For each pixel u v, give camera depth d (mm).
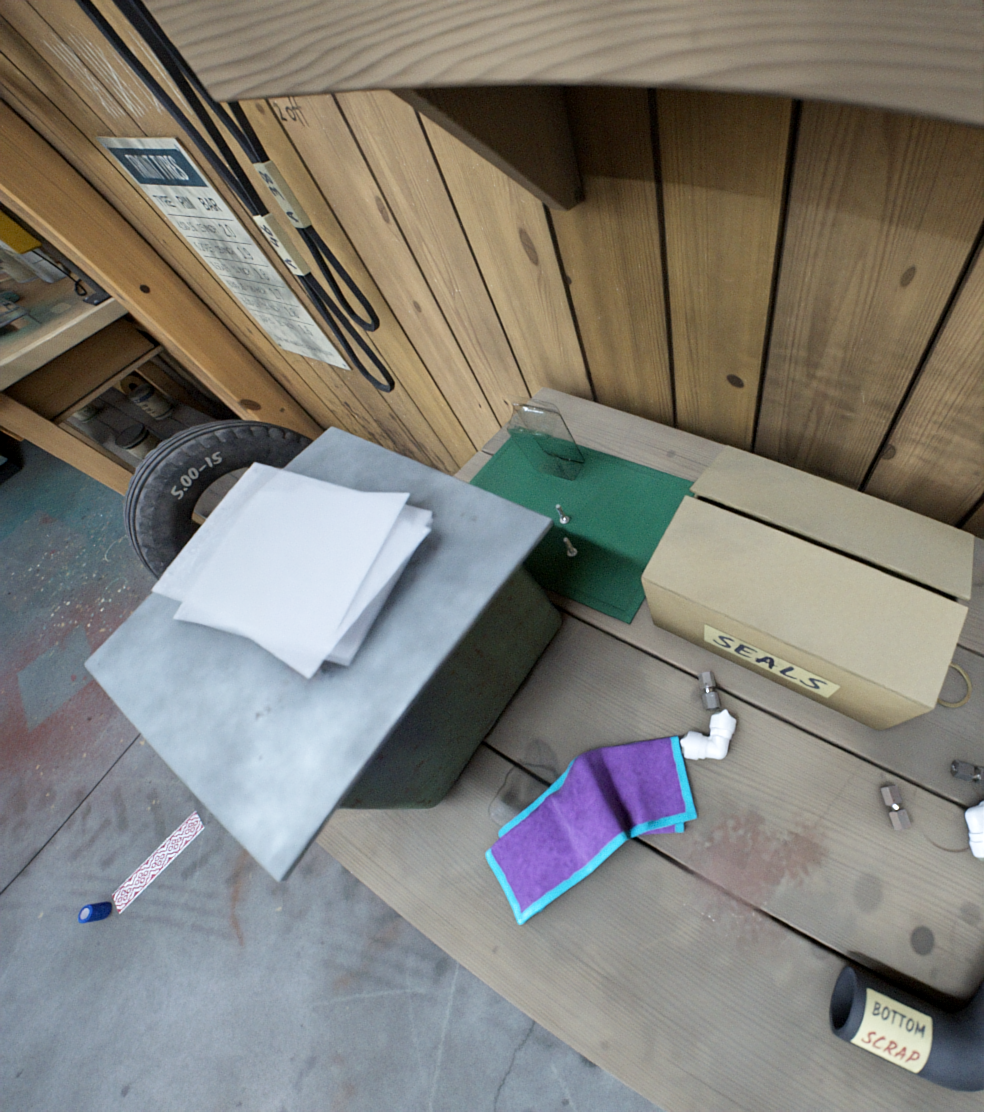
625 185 361
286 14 164
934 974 301
